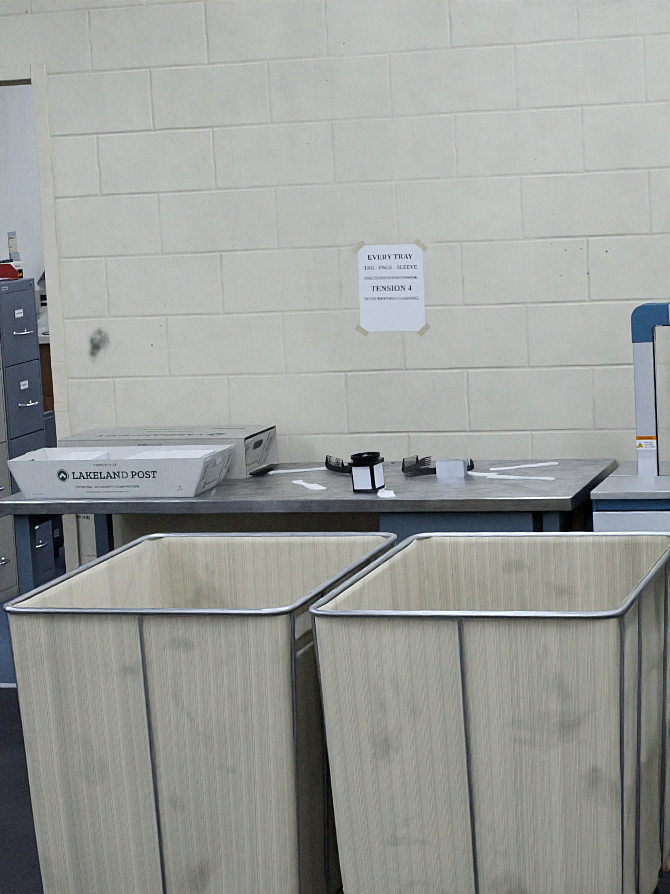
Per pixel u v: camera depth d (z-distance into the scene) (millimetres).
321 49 7426
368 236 7470
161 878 4966
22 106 11597
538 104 7252
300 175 7505
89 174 7713
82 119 7692
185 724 4874
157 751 4907
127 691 4904
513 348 7386
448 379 7461
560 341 7339
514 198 7316
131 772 4941
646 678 4975
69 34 7663
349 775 4785
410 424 7519
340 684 4751
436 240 7407
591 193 7245
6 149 11410
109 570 5492
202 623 4827
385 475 7231
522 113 7271
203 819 4907
